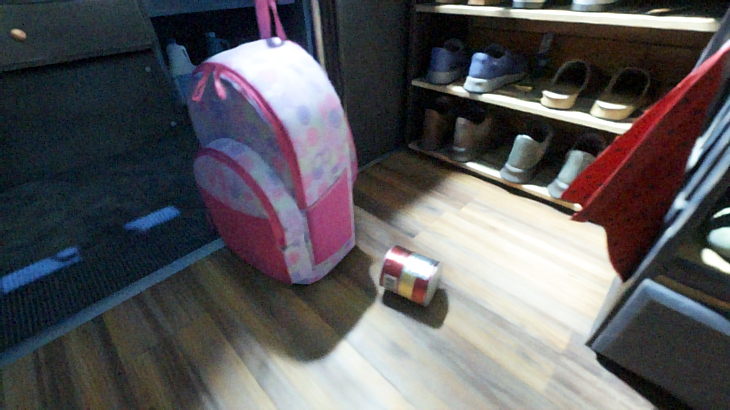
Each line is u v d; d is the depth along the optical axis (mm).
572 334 575
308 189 533
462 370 530
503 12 730
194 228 842
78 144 1113
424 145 1070
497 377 519
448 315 613
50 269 738
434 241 778
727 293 379
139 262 748
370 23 845
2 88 948
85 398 511
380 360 547
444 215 857
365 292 662
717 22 521
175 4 1350
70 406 502
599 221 519
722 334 385
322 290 669
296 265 612
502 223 824
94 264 747
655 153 421
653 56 806
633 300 447
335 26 793
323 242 622
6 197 986
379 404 492
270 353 562
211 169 549
